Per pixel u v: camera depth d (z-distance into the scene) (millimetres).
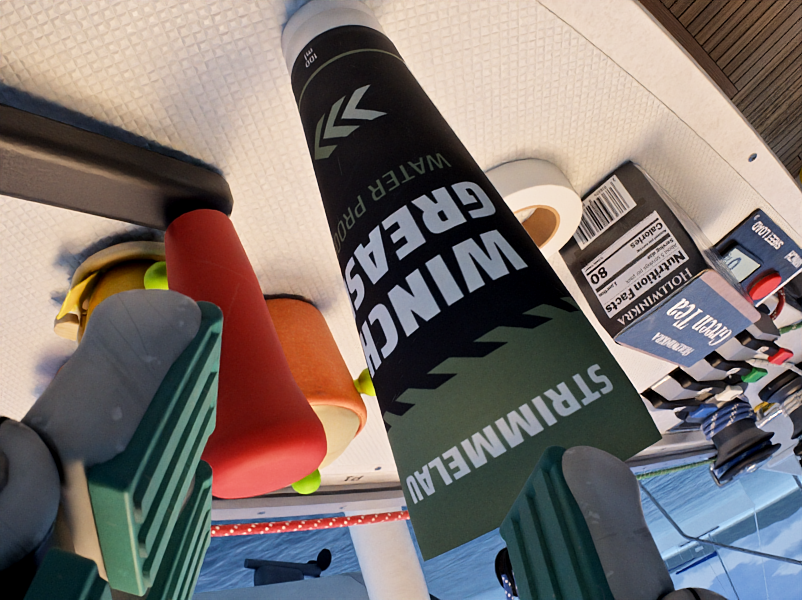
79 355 51
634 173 296
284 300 300
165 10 168
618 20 226
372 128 142
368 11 185
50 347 277
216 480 156
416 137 137
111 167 181
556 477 71
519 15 211
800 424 1086
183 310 58
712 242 412
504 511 109
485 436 112
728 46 1412
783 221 426
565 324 108
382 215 131
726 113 296
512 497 108
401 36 204
